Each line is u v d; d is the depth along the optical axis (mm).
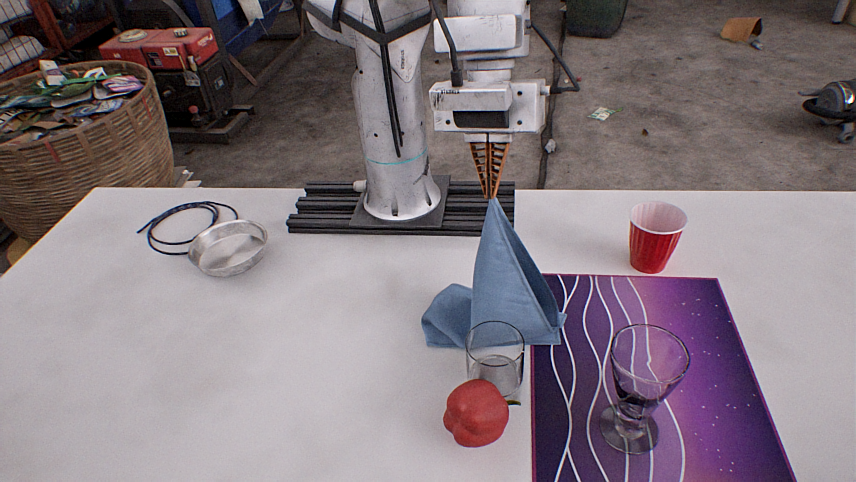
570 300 922
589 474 691
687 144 2715
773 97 3017
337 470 723
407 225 1060
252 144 3083
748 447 701
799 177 2430
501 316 818
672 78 3302
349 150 2941
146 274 1067
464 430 693
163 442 776
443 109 628
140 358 901
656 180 2500
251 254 1069
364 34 847
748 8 4120
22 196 1848
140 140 1969
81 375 883
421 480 703
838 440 700
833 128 2721
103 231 1191
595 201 1132
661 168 2571
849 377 768
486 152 714
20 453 781
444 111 691
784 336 831
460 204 1110
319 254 1071
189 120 3392
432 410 781
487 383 721
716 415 739
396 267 1024
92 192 1322
